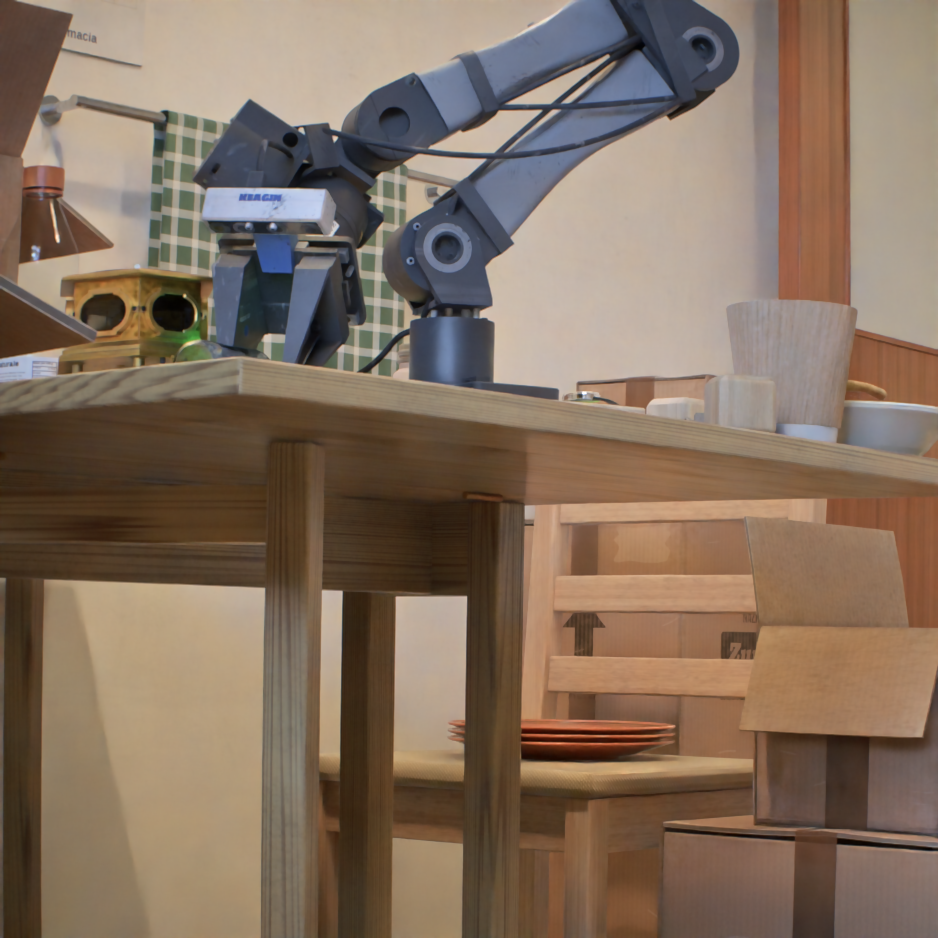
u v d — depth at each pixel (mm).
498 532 2249
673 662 2854
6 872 2413
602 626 3231
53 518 1651
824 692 2263
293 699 1601
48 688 2760
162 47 2874
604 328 3591
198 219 2837
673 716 3148
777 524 2394
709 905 2328
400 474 1918
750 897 2296
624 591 2910
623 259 3626
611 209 3601
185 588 2931
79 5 2759
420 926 3282
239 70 2980
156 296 1656
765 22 3934
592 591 2940
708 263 3804
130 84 2835
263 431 1527
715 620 3188
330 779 2645
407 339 3244
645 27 1785
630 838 2488
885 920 2195
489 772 2252
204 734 2959
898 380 4073
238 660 3004
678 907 2353
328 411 1384
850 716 2236
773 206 3953
